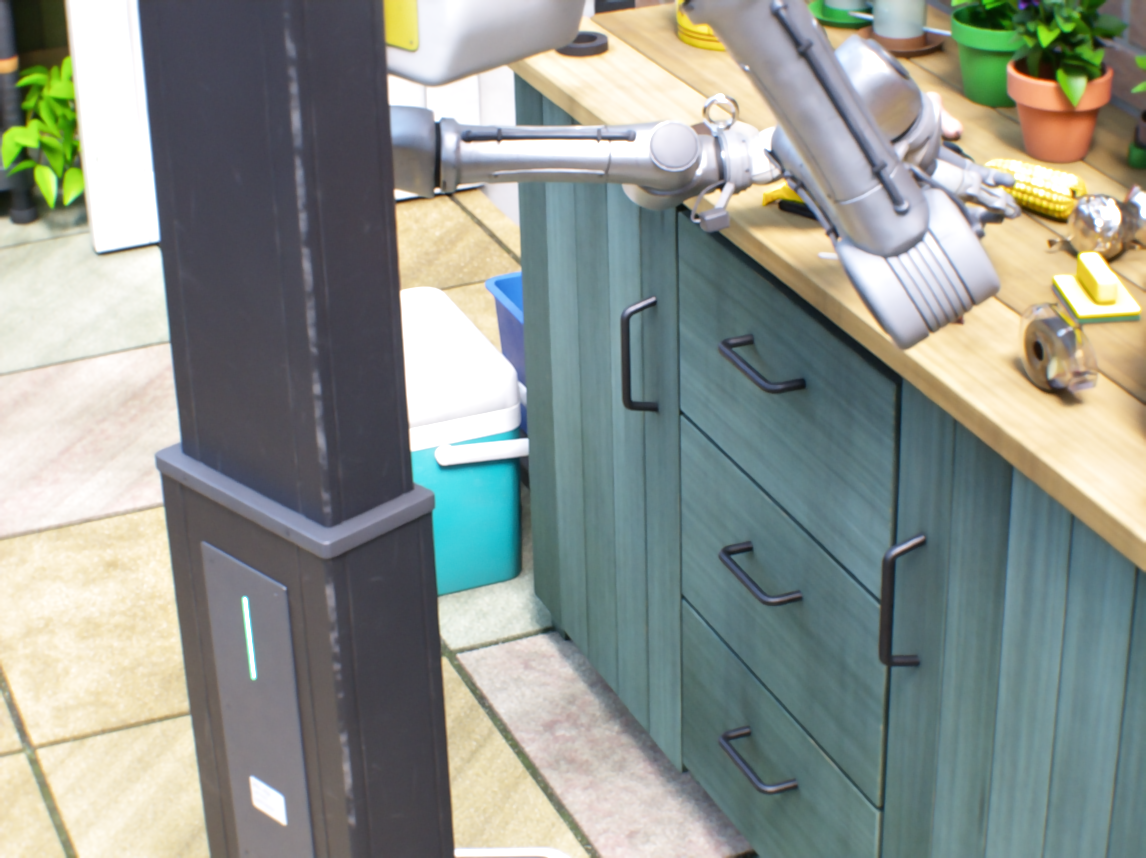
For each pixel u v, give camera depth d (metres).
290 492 1.996
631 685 3.214
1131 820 2.081
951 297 1.861
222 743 2.197
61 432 4.164
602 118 2.848
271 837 2.189
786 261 2.462
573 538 3.311
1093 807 2.140
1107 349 2.254
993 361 2.237
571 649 3.508
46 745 3.322
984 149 2.728
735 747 2.915
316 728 2.069
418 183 2.357
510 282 3.998
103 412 4.229
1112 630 2.054
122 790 3.215
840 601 2.559
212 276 1.970
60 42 5.581
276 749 2.125
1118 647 2.050
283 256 1.887
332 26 1.812
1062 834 2.203
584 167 2.365
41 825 3.145
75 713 3.384
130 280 4.745
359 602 2.004
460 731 3.327
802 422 2.559
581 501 3.251
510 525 3.640
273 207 1.875
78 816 3.162
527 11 1.885
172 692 3.429
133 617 3.614
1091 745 2.124
